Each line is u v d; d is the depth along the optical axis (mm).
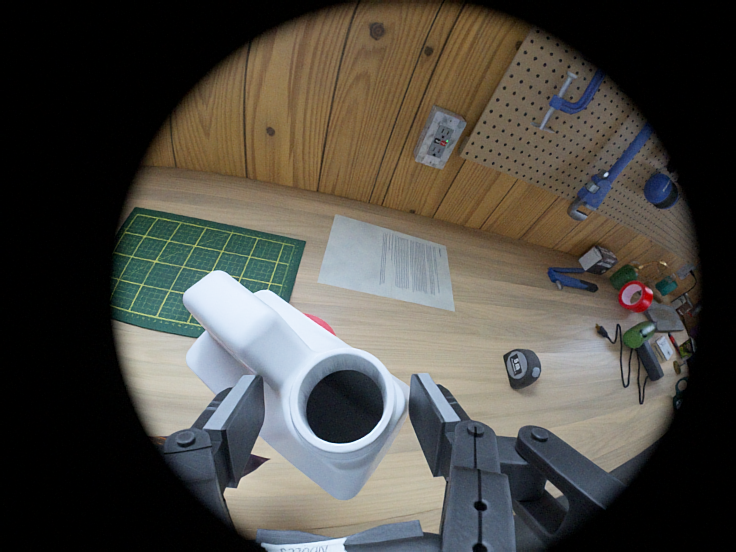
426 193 677
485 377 498
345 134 527
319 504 294
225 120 458
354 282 513
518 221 799
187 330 347
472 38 398
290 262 482
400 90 468
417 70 440
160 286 363
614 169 571
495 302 636
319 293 471
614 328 788
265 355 99
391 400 90
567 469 57
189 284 385
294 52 386
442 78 456
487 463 60
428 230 705
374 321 479
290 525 268
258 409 93
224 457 64
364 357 98
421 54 418
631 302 957
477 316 585
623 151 581
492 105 483
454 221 770
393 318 498
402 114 507
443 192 681
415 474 356
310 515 283
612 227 865
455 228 760
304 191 614
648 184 642
